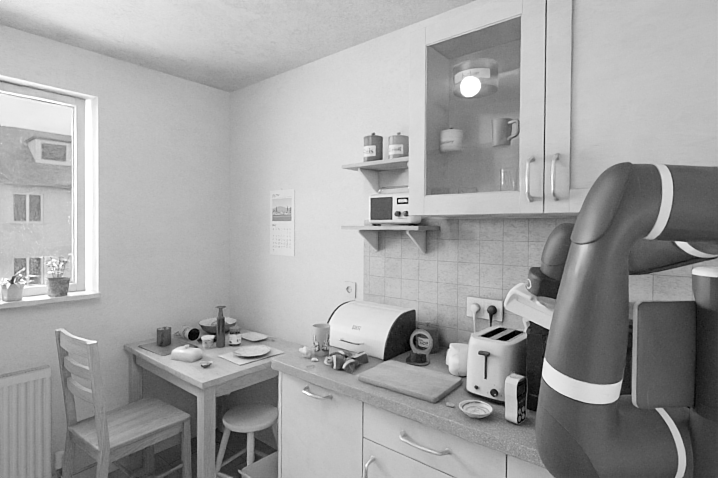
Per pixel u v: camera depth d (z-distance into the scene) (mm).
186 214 2712
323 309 2345
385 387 1369
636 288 1368
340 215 2255
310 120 2408
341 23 1943
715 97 1004
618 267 537
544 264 954
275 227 2617
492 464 1112
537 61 1266
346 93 2222
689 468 604
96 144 2319
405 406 1247
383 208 1897
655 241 700
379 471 1363
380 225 1987
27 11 1853
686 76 1040
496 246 1677
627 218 521
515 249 1627
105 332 2345
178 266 2674
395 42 2010
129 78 2427
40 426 2034
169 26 1983
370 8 1808
